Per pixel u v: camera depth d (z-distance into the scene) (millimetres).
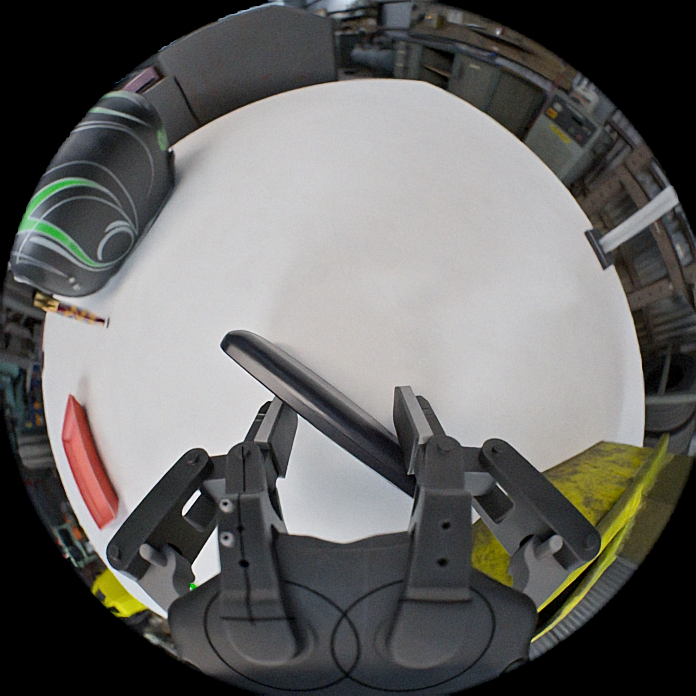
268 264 147
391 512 123
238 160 170
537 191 162
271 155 168
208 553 114
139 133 53
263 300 144
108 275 141
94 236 82
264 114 192
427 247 148
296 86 235
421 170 161
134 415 132
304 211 154
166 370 138
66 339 148
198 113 191
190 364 138
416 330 139
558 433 126
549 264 147
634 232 71
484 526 107
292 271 146
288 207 155
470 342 138
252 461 58
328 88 207
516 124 822
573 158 519
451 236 149
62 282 70
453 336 138
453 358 137
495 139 179
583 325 138
